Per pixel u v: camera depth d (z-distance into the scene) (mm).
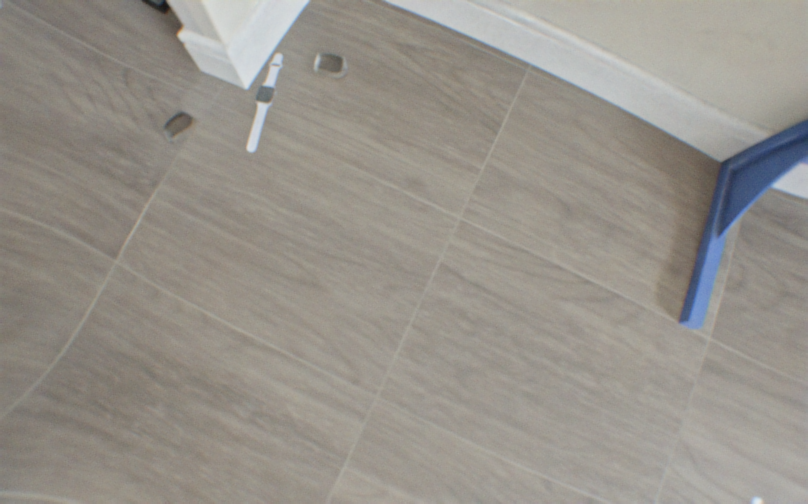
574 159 999
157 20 1009
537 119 1014
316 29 1027
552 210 971
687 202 998
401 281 917
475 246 942
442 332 900
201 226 913
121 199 913
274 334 878
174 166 936
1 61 959
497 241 948
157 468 809
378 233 935
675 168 1014
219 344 867
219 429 834
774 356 936
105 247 890
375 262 921
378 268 919
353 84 1002
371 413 860
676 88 901
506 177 980
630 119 1033
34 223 891
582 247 958
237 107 973
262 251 911
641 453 875
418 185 963
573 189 984
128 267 885
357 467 838
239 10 833
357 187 953
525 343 907
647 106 988
